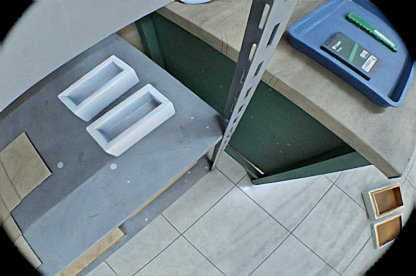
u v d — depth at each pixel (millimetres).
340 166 373
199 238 955
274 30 167
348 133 269
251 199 1025
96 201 348
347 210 996
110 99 410
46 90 437
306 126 429
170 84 440
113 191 356
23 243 309
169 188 940
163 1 64
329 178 1062
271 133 572
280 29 155
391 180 1050
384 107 277
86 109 375
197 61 563
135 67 458
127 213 342
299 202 1017
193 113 414
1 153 375
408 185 1033
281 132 527
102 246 800
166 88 437
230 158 1105
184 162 376
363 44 322
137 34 650
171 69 760
